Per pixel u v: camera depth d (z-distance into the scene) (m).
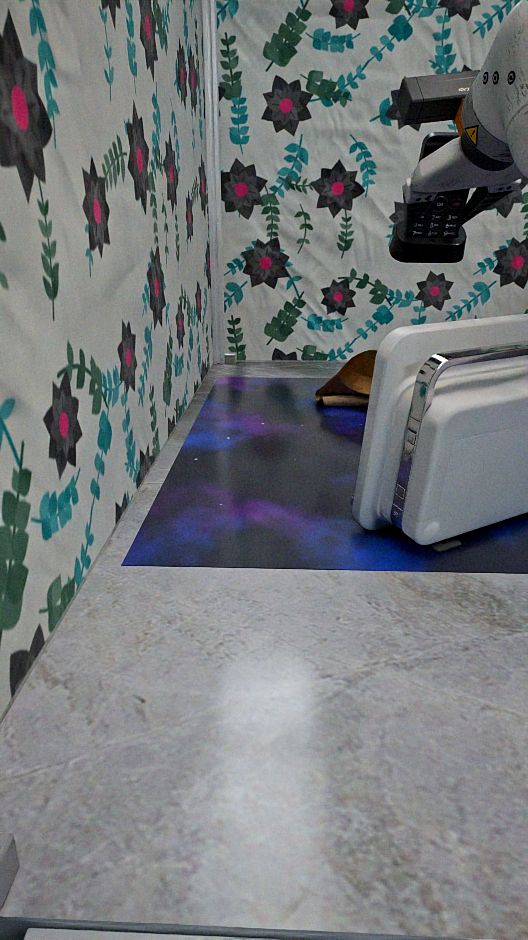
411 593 0.413
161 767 0.281
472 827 0.253
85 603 0.404
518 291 1.057
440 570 0.439
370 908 0.223
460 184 0.583
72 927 0.221
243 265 1.064
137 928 0.220
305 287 1.072
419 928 0.217
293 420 0.780
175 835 0.250
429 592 0.414
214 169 1.001
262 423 0.769
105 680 0.335
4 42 0.302
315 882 0.232
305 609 0.396
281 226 1.040
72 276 0.398
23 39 0.323
